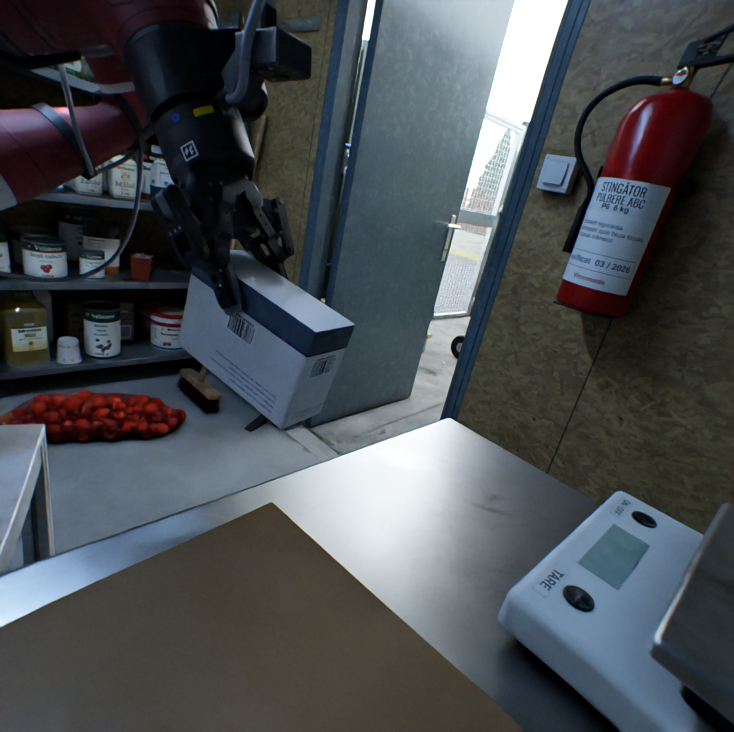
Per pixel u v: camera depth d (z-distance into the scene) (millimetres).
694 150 883
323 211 1825
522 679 316
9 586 309
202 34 379
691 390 1016
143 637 289
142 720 250
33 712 250
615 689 283
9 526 583
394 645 318
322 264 1947
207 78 375
